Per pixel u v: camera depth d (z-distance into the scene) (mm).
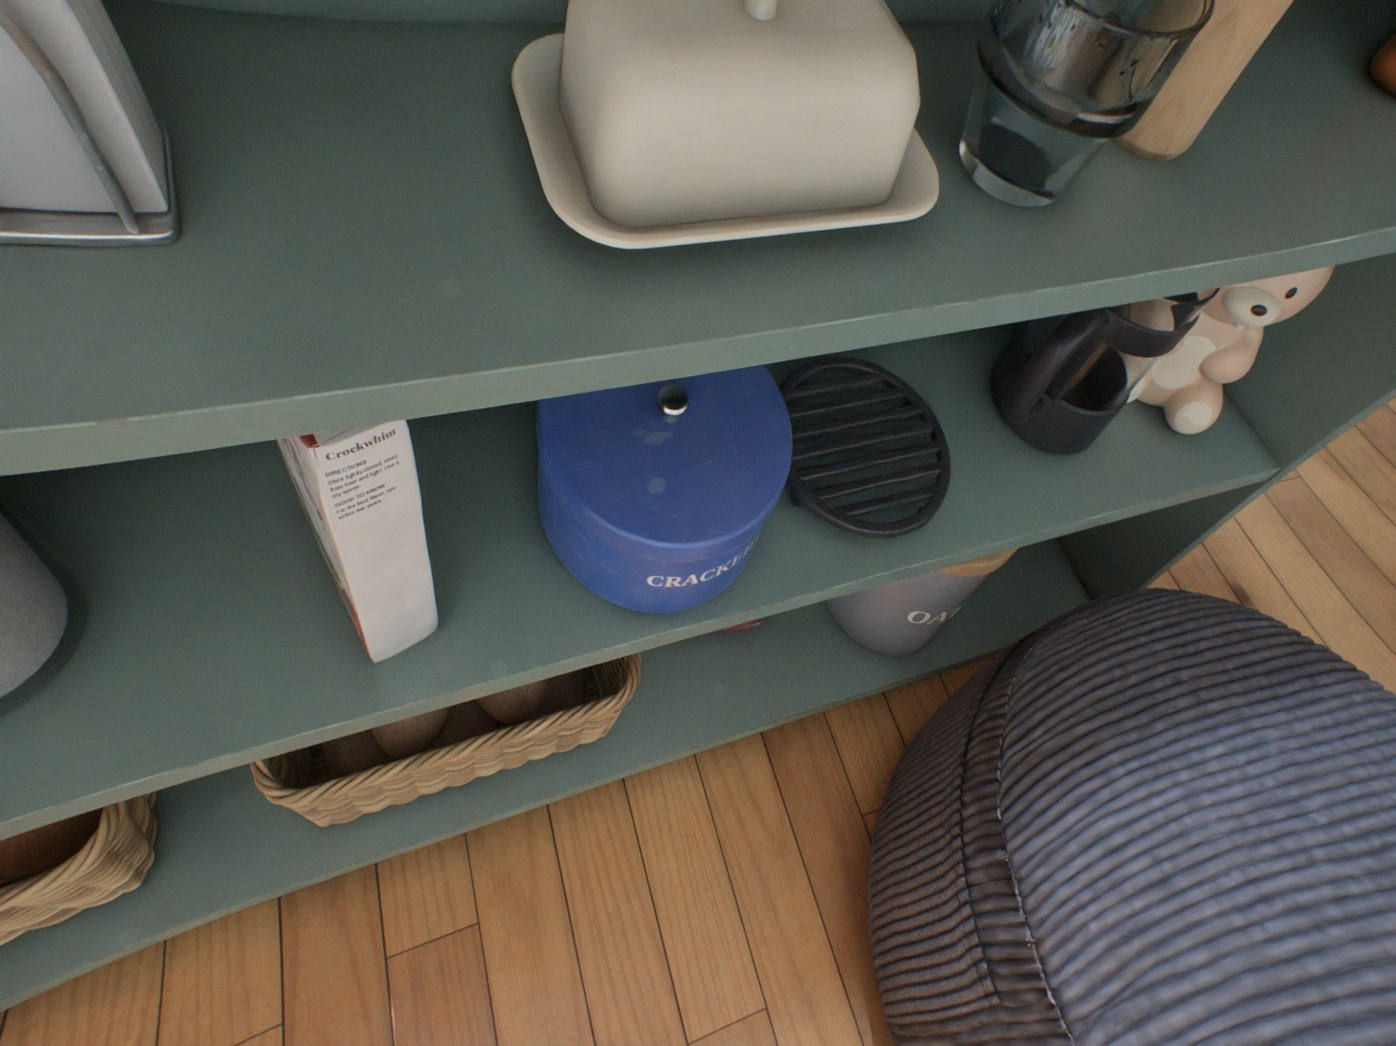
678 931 800
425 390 289
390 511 389
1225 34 407
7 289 270
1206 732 609
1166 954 540
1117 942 548
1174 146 446
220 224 300
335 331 288
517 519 554
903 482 623
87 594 476
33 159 270
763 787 885
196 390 266
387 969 737
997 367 703
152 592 483
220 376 270
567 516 498
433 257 314
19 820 424
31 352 261
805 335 342
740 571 561
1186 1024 529
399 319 296
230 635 480
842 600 850
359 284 300
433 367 289
